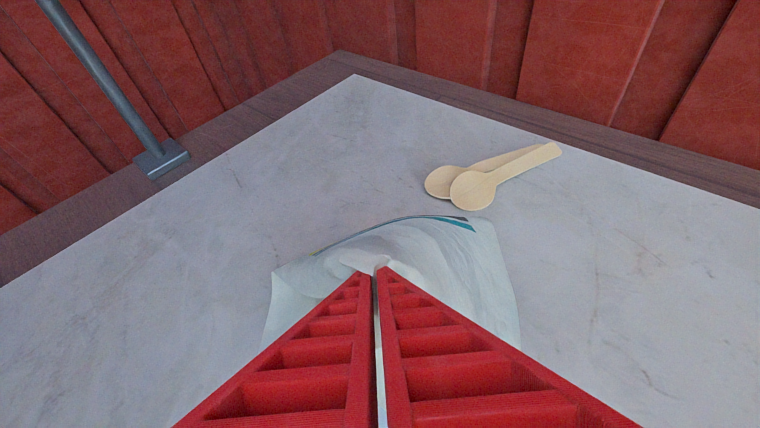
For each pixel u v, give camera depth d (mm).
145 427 259
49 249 405
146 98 1040
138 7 918
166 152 489
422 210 367
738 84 375
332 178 420
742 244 295
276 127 512
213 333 303
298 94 577
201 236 384
